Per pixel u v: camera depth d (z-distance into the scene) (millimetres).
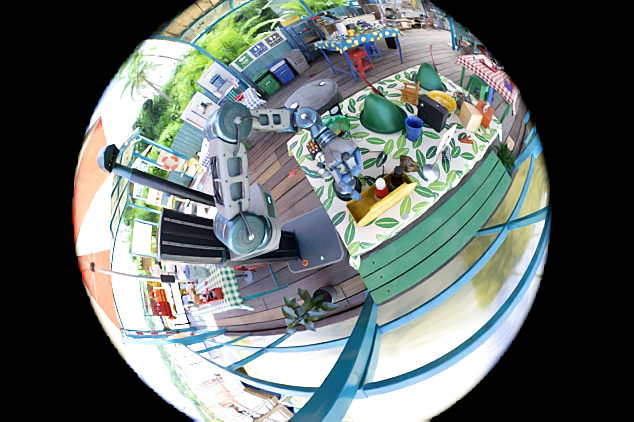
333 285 1229
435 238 603
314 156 678
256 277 1660
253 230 346
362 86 1551
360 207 543
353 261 570
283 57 1937
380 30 754
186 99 4208
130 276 437
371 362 303
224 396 1188
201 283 1021
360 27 798
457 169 377
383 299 661
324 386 192
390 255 706
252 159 2211
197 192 503
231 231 295
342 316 1072
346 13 1126
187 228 474
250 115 266
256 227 354
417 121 420
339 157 365
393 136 534
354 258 552
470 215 506
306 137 757
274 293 1490
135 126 5507
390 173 467
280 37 1605
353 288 1143
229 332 1678
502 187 362
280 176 1808
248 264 731
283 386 284
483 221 447
